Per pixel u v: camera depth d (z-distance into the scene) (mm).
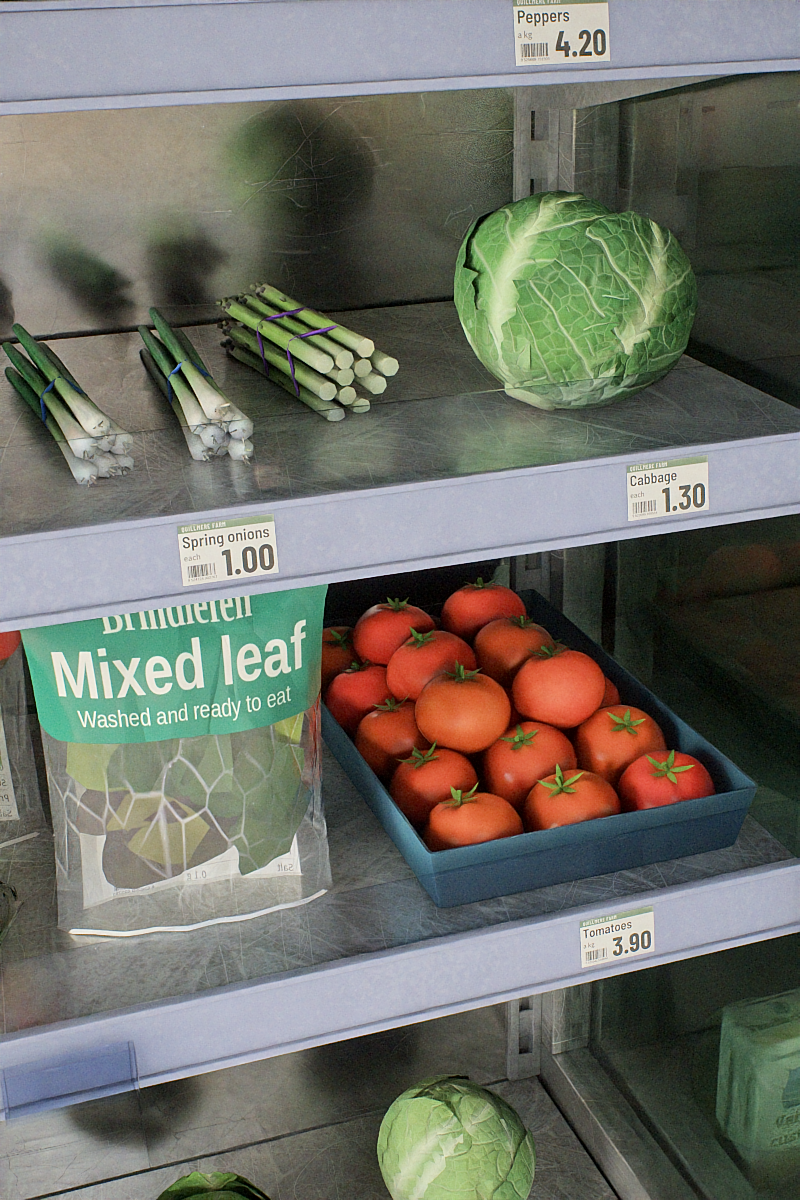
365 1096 1546
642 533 914
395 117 1216
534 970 1010
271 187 1204
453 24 783
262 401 1026
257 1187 1470
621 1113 1492
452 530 880
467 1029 1558
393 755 1132
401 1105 1396
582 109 1231
